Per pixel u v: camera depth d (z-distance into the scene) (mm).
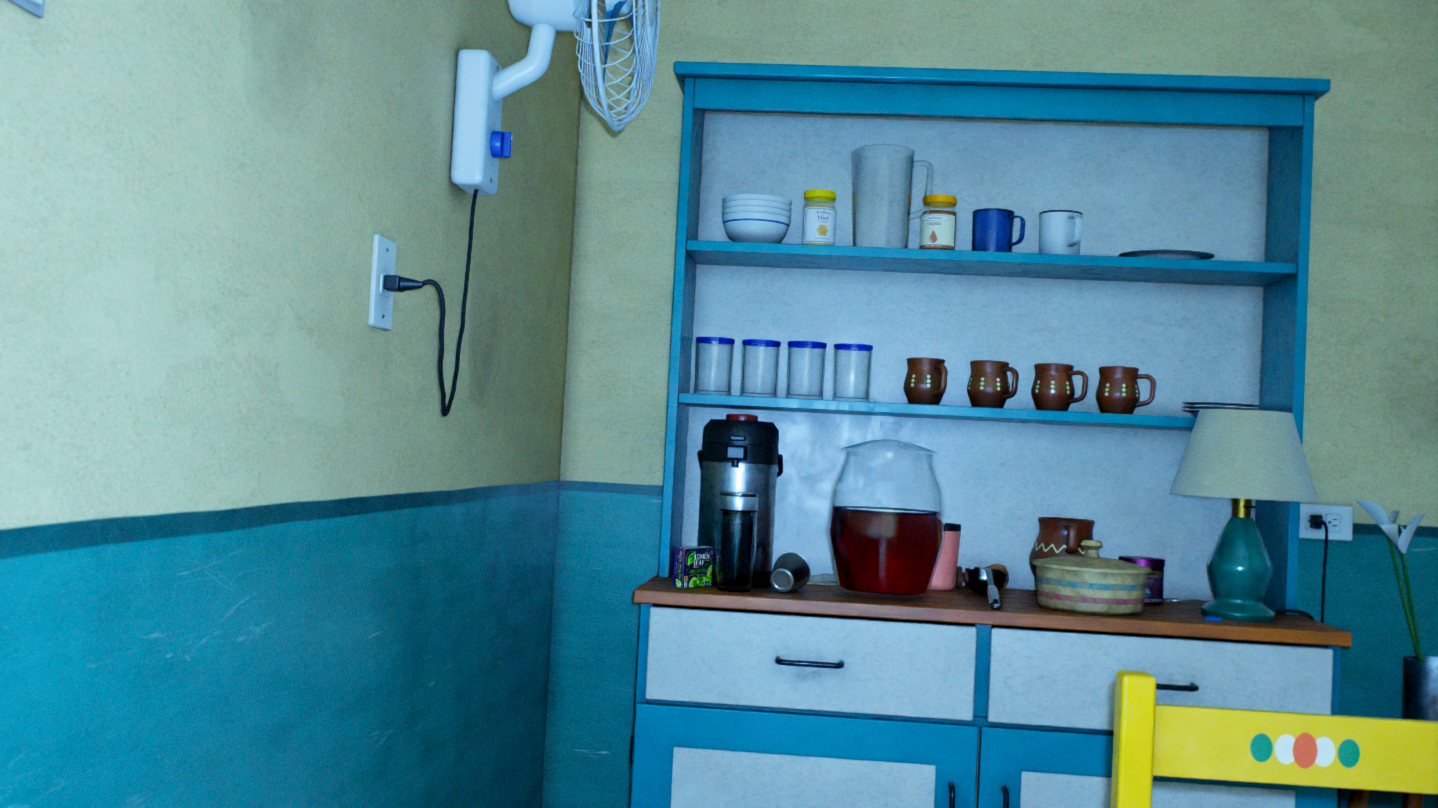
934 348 2719
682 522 2738
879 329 2730
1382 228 2675
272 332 1348
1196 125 2713
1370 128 2685
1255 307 2670
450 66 1899
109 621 1068
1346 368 2670
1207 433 2335
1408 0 2689
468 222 2027
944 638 2262
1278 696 2213
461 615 2093
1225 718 1305
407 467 1794
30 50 930
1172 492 2378
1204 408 2520
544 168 2514
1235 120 2491
